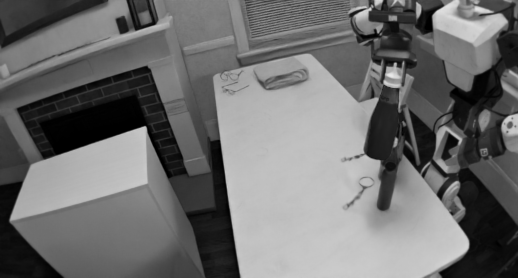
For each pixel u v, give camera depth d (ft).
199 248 5.857
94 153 4.376
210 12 7.383
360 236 2.870
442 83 6.596
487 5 2.340
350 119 4.724
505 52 1.968
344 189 3.513
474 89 2.574
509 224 4.125
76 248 3.723
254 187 3.876
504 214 4.386
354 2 7.907
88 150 4.486
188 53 7.783
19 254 5.867
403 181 3.358
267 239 3.122
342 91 5.521
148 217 3.821
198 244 5.955
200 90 8.389
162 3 6.823
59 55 5.458
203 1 7.218
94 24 5.621
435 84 6.927
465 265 3.904
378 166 3.698
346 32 8.033
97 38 5.778
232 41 7.805
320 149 4.261
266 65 6.751
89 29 5.649
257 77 6.724
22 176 8.857
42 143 6.745
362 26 3.012
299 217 3.302
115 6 5.531
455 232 2.486
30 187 3.821
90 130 6.698
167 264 4.394
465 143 2.395
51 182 3.868
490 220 4.449
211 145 9.014
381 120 2.330
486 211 4.677
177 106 6.706
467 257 4.024
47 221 3.366
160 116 6.903
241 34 7.740
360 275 2.466
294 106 5.397
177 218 4.738
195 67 8.042
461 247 2.301
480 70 2.306
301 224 3.208
